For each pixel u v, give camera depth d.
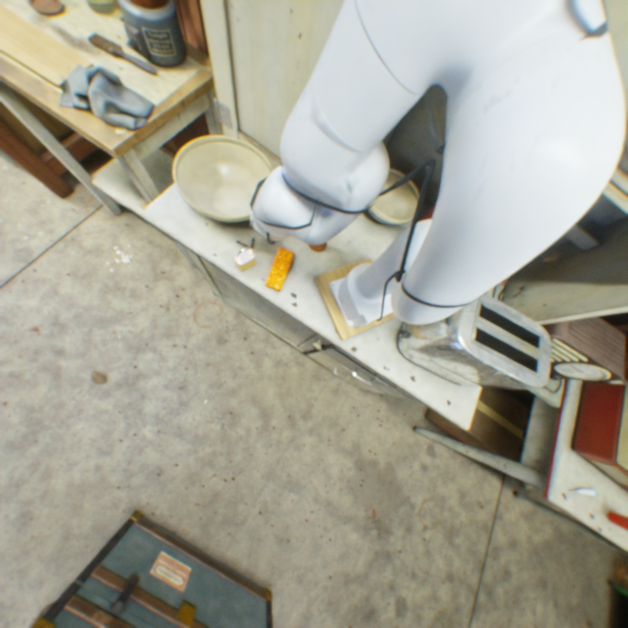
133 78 0.629
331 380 1.384
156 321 1.226
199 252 0.524
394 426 1.415
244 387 1.258
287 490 1.197
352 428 1.350
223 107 0.507
